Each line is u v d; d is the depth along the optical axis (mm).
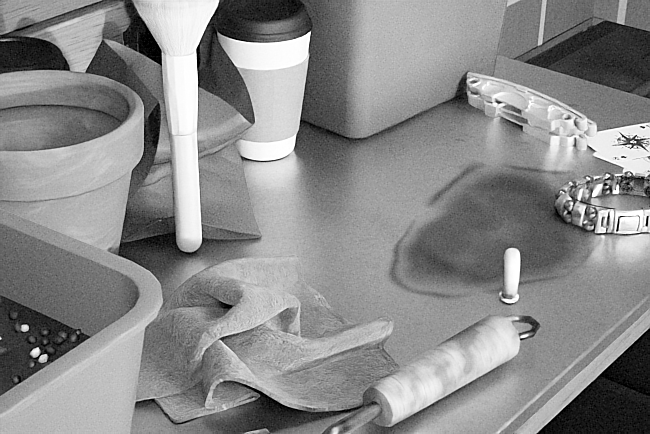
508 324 710
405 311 766
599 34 1674
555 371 716
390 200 887
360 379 702
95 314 604
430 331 748
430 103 1010
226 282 688
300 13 892
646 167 936
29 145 789
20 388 507
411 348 733
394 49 945
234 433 663
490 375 712
